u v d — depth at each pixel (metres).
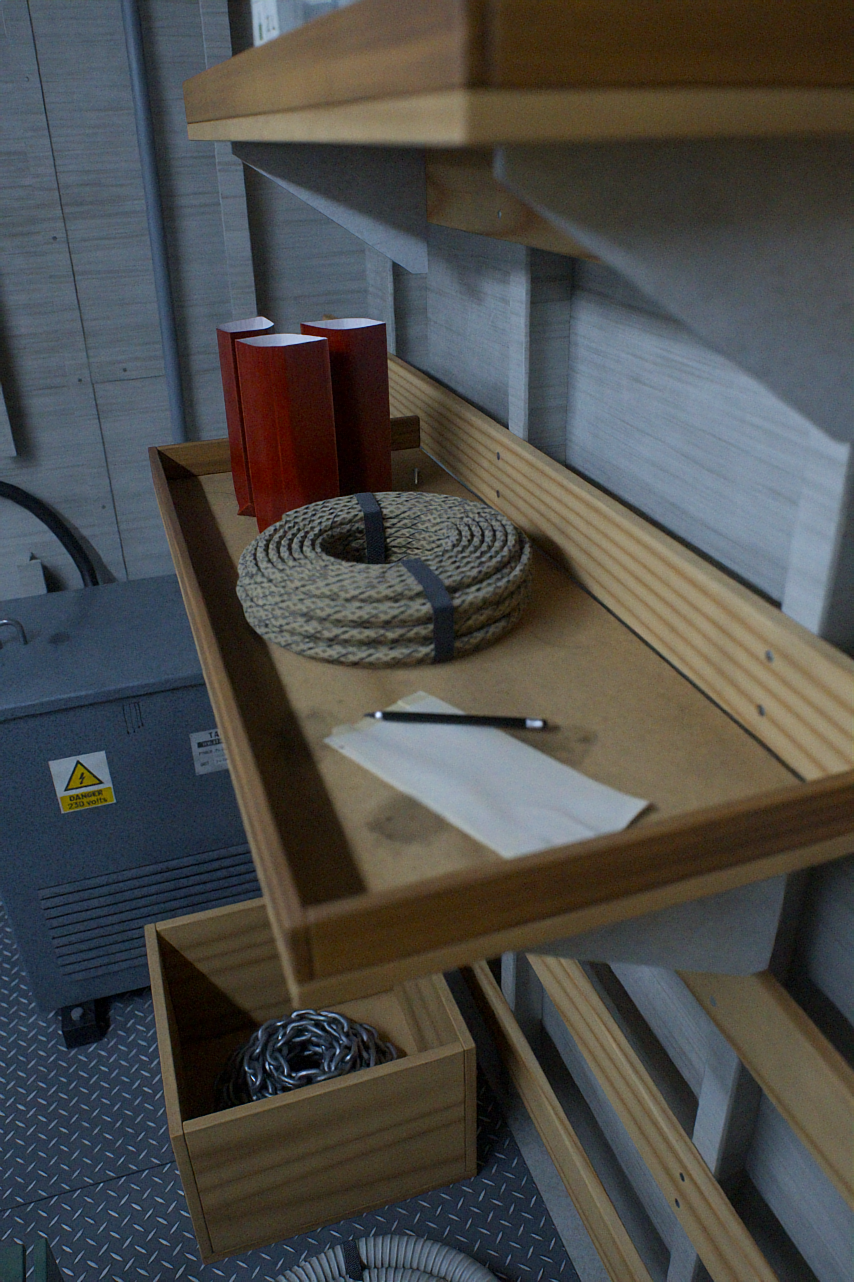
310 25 0.529
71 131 1.561
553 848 0.549
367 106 0.458
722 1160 1.000
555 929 0.566
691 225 0.462
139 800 1.587
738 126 0.390
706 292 0.480
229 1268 1.364
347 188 1.144
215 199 1.675
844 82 0.396
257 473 1.061
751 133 0.393
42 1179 1.489
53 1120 1.581
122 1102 1.610
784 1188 0.952
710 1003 0.850
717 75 0.378
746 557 0.840
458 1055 1.336
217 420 1.845
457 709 0.762
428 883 0.526
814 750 0.653
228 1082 1.602
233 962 1.635
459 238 1.340
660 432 0.937
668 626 0.810
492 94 0.355
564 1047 1.508
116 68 1.542
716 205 0.461
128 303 1.704
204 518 1.152
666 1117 0.998
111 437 1.796
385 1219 1.424
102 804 1.566
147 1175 1.493
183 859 1.662
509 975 1.480
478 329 1.333
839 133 0.405
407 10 0.386
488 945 0.554
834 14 0.382
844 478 0.610
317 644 0.829
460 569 0.837
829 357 0.520
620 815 0.638
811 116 0.398
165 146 1.614
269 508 1.064
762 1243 1.012
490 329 1.293
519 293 1.020
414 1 0.377
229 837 1.676
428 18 0.366
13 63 1.490
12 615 1.701
